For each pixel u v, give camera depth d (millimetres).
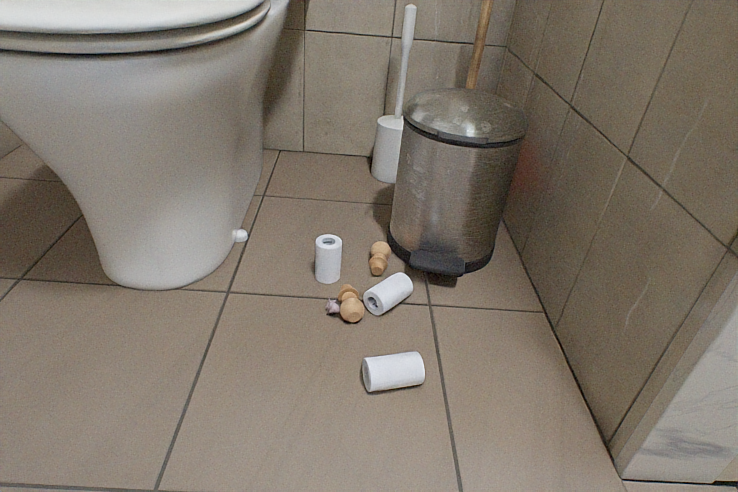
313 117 1230
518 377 689
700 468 554
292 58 1150
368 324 757
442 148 755
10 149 1150
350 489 535
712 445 529
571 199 746
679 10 525
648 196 557
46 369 639
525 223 929
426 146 770
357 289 825
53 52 449
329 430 595
